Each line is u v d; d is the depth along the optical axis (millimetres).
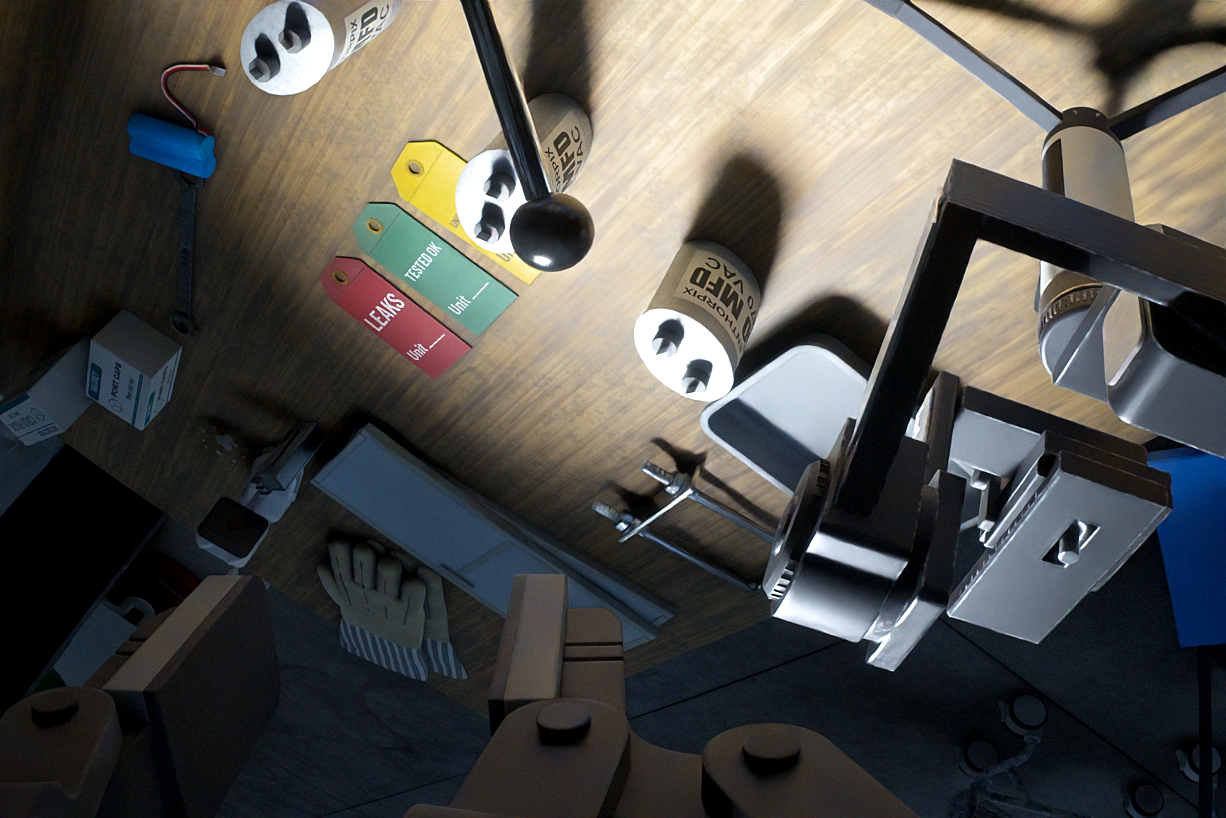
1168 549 633
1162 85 453
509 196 530
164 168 725
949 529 257
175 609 127
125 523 1918
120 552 1884
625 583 909
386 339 781
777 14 500
